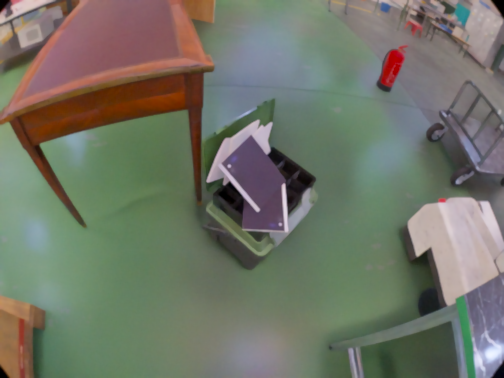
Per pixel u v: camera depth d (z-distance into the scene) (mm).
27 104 562
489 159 1481
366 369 919
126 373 818
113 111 727
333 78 2210
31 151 695
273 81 2037
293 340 996
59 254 1059
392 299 1126
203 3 2539
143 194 1321
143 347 902
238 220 936
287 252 1232
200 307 1042
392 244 1308
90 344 855
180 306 1032
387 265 1234
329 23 3249
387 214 1419
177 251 1174
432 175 1669
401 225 1386
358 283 1169
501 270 728
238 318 1033
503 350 278
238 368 906
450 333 1003
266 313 1058
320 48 2588
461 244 902
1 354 479
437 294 971
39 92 597
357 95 2102
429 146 1866
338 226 1341
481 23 4003
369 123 1889
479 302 351
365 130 1829
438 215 1023
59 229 1133
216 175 878
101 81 630
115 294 1012
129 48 751
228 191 1012
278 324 1033
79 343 843
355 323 1052
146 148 1498
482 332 312
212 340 966
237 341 975
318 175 1521
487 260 802
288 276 1165
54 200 1220
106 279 1042
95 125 739
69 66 683
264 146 1011
